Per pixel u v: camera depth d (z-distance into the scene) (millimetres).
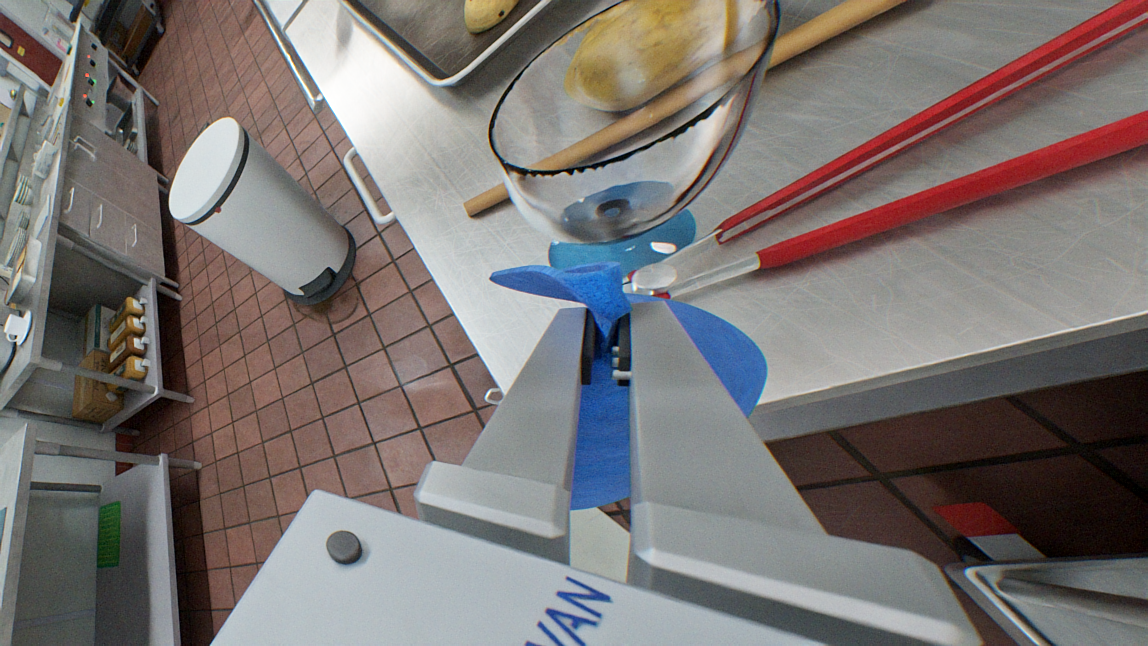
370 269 1382
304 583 62
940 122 167
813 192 188
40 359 1467
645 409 73
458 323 1106
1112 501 472
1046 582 414
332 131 1727
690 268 216
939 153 169
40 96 3429
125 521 1740
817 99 198
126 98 3448
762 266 189
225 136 1092
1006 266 152
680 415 69
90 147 2390
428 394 1118
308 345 1509
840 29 192
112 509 1853
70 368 1551
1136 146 135
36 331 1462
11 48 3589
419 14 414
